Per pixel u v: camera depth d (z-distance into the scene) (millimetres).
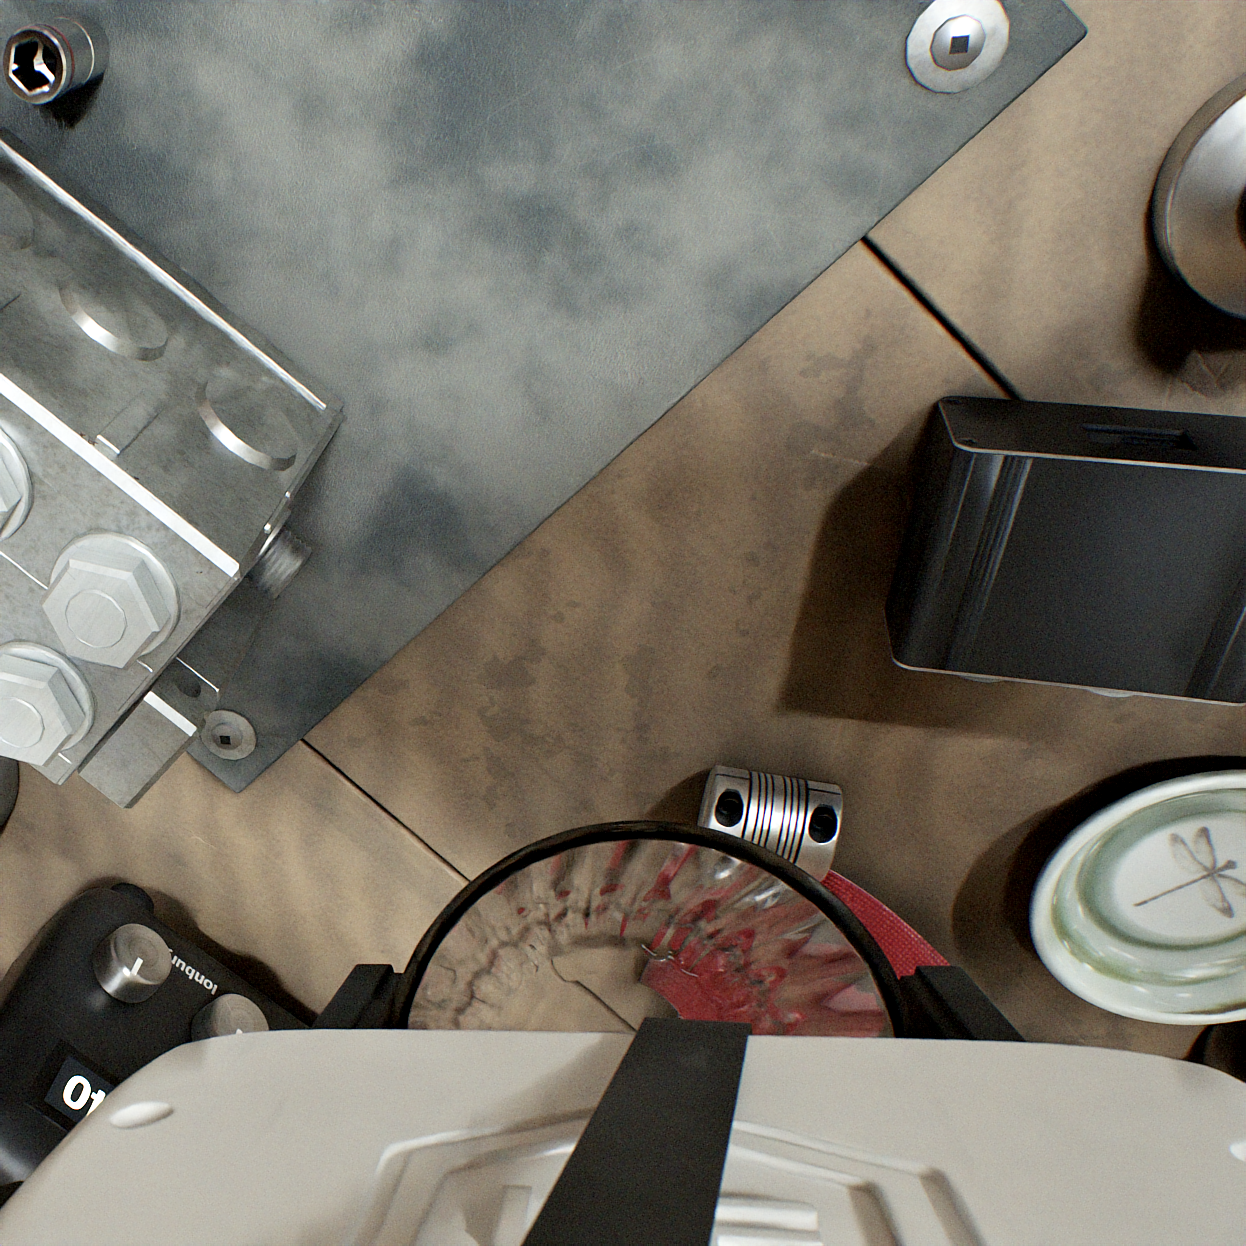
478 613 415
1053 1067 98
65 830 539
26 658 333
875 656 376
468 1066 111
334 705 451
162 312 352
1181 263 282
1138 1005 389
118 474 297
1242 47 263
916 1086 97
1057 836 389
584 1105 100
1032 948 414
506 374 362
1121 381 311
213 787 497
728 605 384
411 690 441
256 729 469
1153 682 316
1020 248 302
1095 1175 80
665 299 336
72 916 509
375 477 395
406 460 388
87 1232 90
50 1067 453
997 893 407
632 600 394
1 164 351
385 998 178
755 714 401
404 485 393
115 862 540
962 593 321
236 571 302
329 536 412
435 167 336
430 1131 98
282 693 455
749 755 410
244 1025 488
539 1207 86
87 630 308
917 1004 157
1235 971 379
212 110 347
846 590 368
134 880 543
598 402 358
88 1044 467
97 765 363
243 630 382
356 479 398
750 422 350
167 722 346
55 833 542
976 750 382
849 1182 83
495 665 424
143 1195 94
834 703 390
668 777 426
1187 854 368
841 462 348
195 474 314
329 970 534
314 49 329
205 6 332
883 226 311
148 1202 93
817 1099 96
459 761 451
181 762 495
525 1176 90
